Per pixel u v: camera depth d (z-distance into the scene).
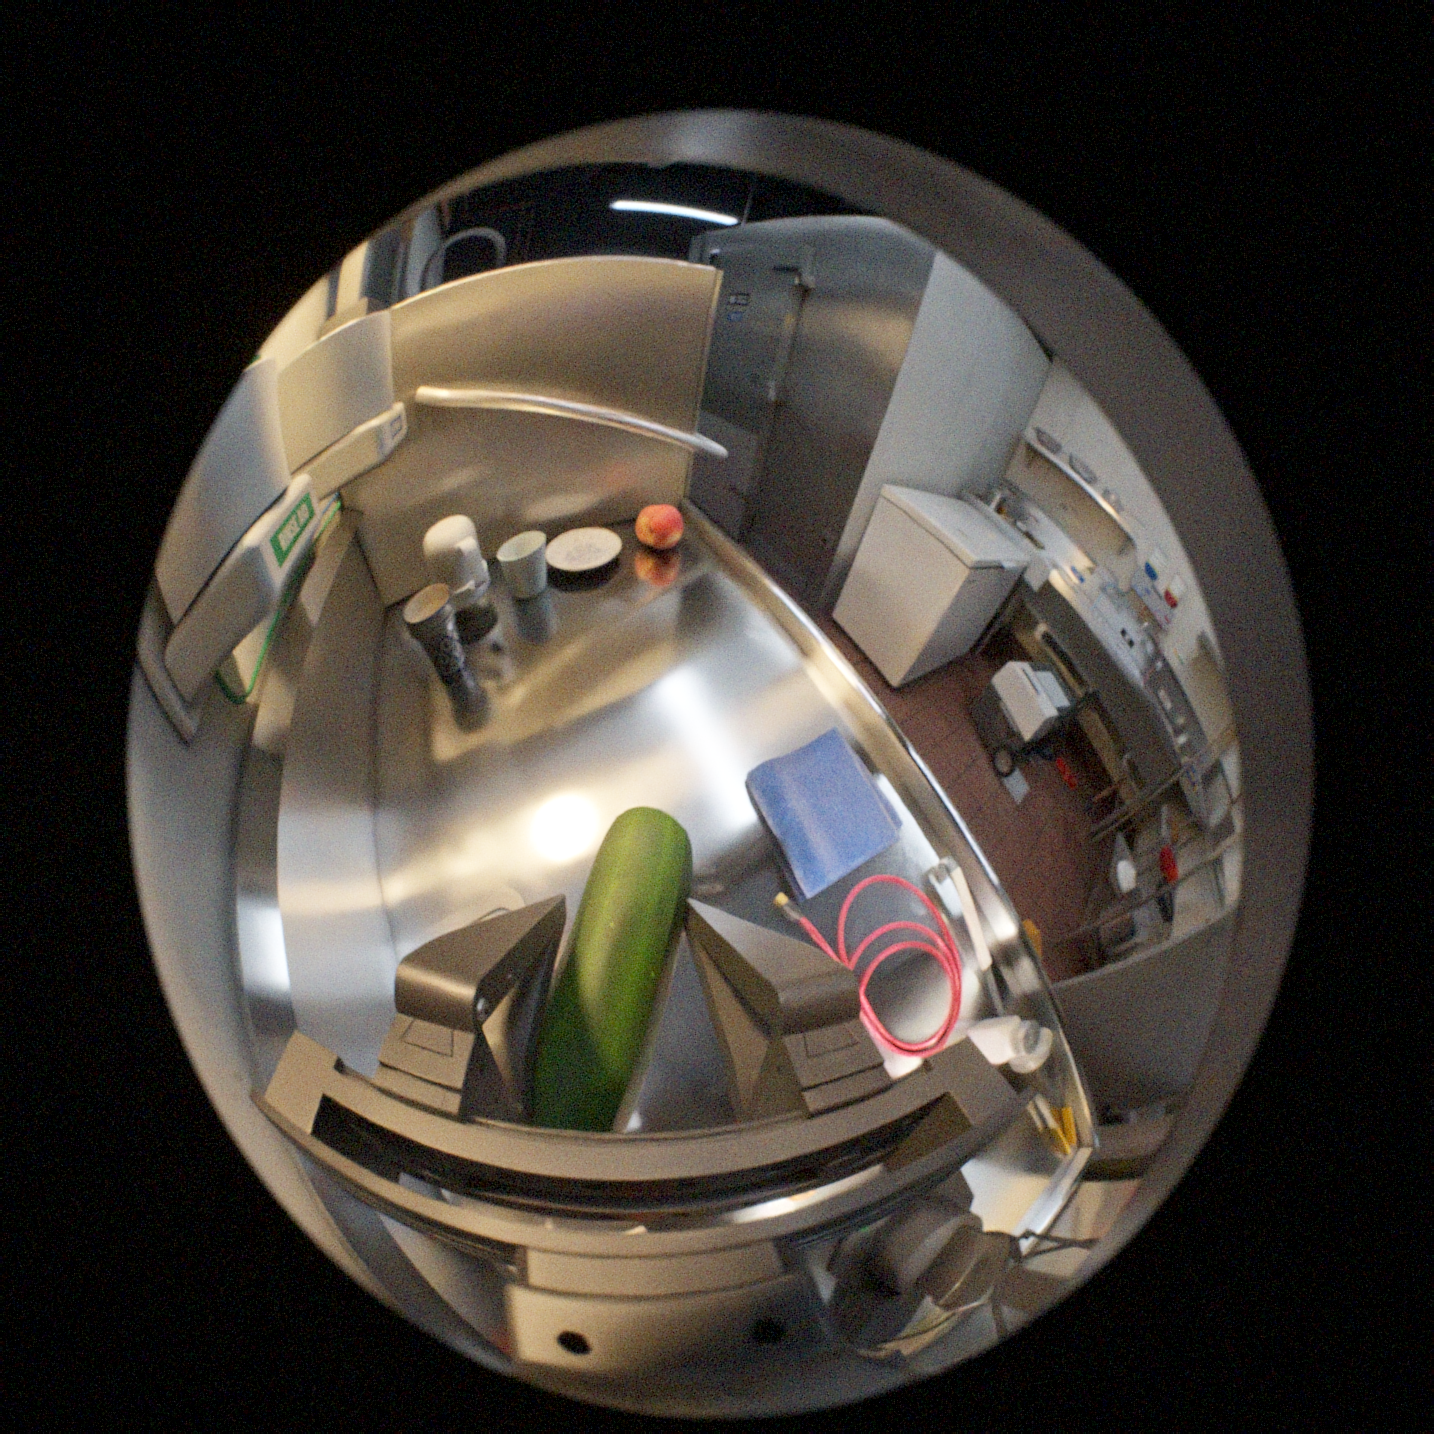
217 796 0.081
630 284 0.306
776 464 1.901
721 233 0.960
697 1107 0.283
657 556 0.680
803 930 0.390
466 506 0.501
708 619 0.605
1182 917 0.693
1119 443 0.835
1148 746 1.219
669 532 0.640
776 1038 0.066
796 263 0.846
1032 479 1.687
